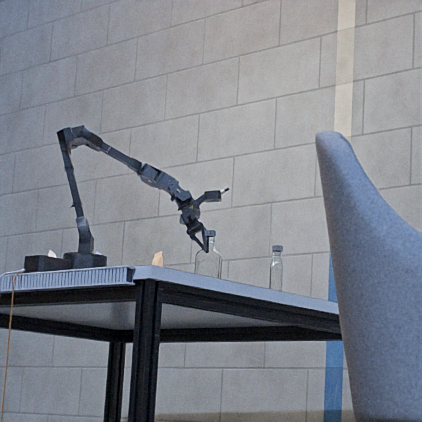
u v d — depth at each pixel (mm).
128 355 4509
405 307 1942
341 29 4040
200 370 4222
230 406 4088
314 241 3954
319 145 2151
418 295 1934
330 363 3812
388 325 1956
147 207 4586
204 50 4517
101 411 4561
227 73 4403
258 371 4026
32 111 5255
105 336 4162
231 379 4108
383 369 1955
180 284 2776
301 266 3974
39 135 5184
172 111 4585
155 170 3216
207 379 4190
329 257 3895
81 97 5017
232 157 4303
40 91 5239
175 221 4458
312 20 4144
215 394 4149
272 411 3949
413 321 1931
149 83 4714
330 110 4009
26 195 5171
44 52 5272
